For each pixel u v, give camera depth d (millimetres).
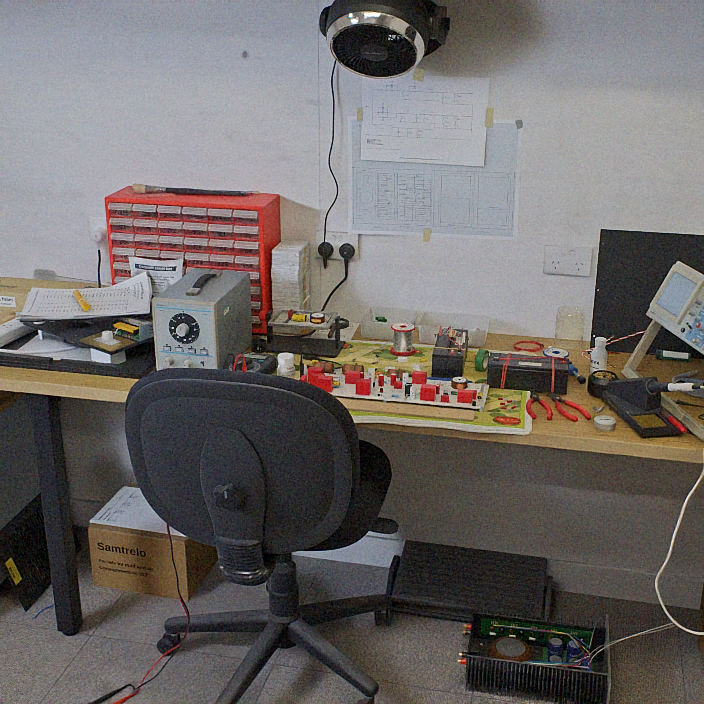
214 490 1991
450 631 2696
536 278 2574
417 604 2806
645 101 2365
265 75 2550
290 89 2548
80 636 2674
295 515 2051
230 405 1940
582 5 2323
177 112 2637
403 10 2162
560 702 2444
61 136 2737
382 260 2652
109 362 2391
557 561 2836
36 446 2475
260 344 2438
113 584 2868
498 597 2711
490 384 2306
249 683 2363
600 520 2773
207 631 2552
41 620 2738
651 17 2299
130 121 2676
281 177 2635
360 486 2314
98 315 2447
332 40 2227
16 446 2801
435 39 2397
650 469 2686
